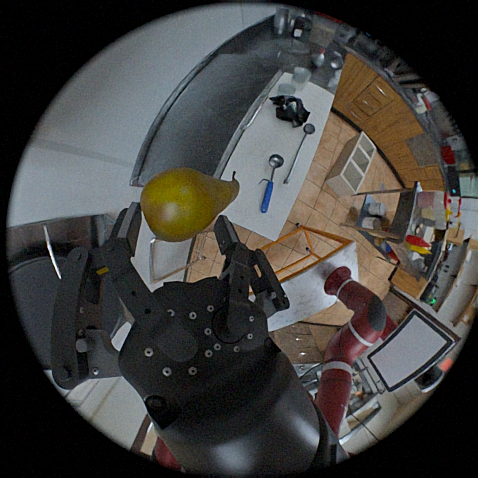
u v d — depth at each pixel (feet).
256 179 1.219
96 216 0.668
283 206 1.285
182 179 0.181
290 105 0.734
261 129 1.025
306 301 1.816
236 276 0.208
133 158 0.865
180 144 0.947
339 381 0.364
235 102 0.769
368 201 2.852
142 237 1.709
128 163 0.831
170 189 0.167
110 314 0.895
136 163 0.919
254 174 1.203
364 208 2.949
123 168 0.804
